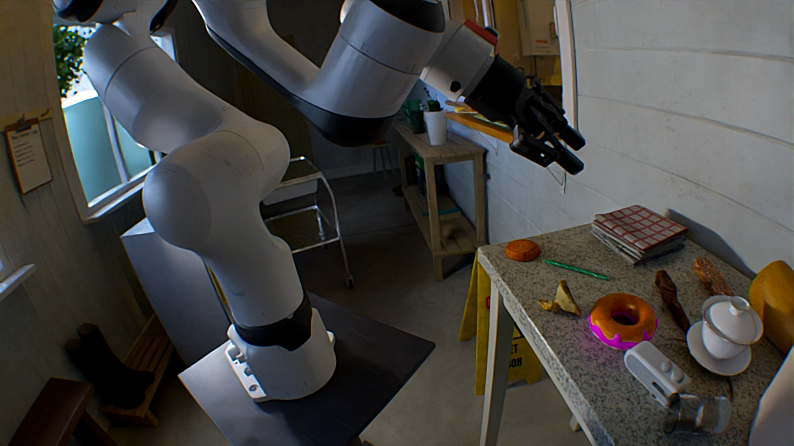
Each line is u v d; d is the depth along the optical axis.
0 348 0.589
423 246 2.525
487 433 0.866
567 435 0.978
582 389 0.325
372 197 3.663
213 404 0.433
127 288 1.577
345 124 0.326
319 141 4.389
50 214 1.036
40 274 0.919
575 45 0.852
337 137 0.336
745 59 0.334
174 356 1.573
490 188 1.868
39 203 0.966
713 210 0.490
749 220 0.397
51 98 1.022
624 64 0.676
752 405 0.199
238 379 0.486
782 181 0.311
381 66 0.287
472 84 0.370
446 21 0.350
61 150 1.121
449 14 1.950
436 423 1.158
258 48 0.315
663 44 0.528
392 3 0.255
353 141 0.341
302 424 0.404
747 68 0.336
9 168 0.778
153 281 1.173
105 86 0.293
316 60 3.994
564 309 0.442
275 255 0.397
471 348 1.519
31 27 0.795
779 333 0.229
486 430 0.860
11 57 0.711
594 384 0.326
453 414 1.187
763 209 0.361
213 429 1.149
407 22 0.260
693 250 0.512
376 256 2.473
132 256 1.126
